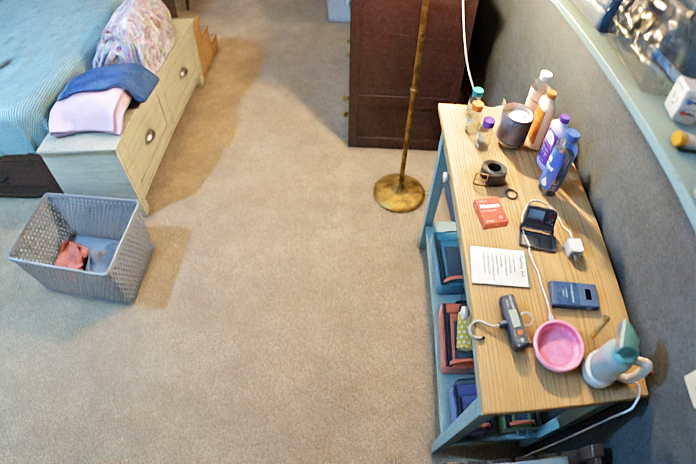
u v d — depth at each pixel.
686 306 0.746
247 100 2.627
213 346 1.651
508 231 1.091
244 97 2.647
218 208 2.086
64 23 2.059
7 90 1.658
